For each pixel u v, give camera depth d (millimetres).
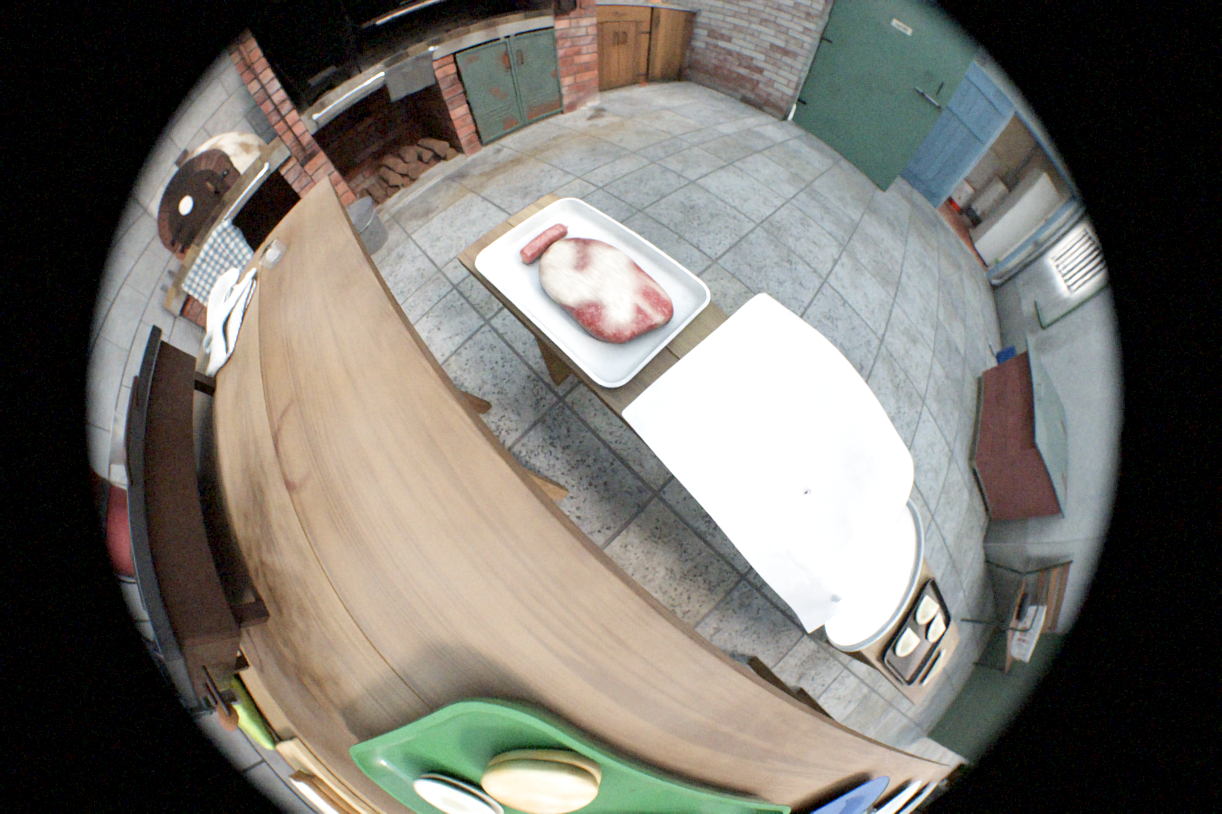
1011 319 869
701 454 314
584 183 1162
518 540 114
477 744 78
